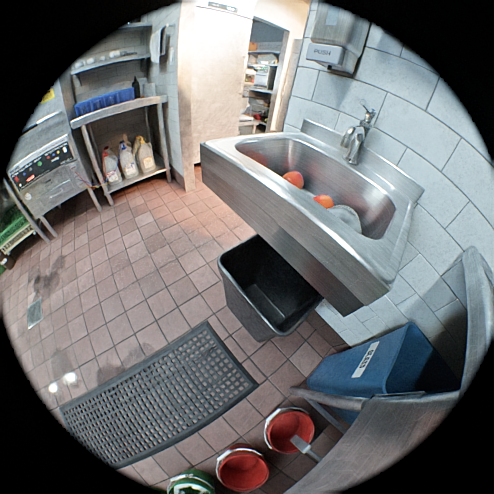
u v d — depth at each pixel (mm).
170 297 963
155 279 1015
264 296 1049
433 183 255
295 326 513
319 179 414
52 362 507
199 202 1514
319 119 408
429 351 355
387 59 171
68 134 663
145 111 1362
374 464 98
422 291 373
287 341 899
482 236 181
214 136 1584
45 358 497
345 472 117
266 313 984
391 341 418
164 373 692
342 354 688
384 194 303
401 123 249
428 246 323
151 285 985
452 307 290
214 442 519
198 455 458
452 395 92
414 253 365
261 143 362
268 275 931
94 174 1403
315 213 199
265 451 509
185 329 866
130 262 1056
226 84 1198
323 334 906
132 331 795
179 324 876
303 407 671
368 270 162
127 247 1122
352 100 306
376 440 144
